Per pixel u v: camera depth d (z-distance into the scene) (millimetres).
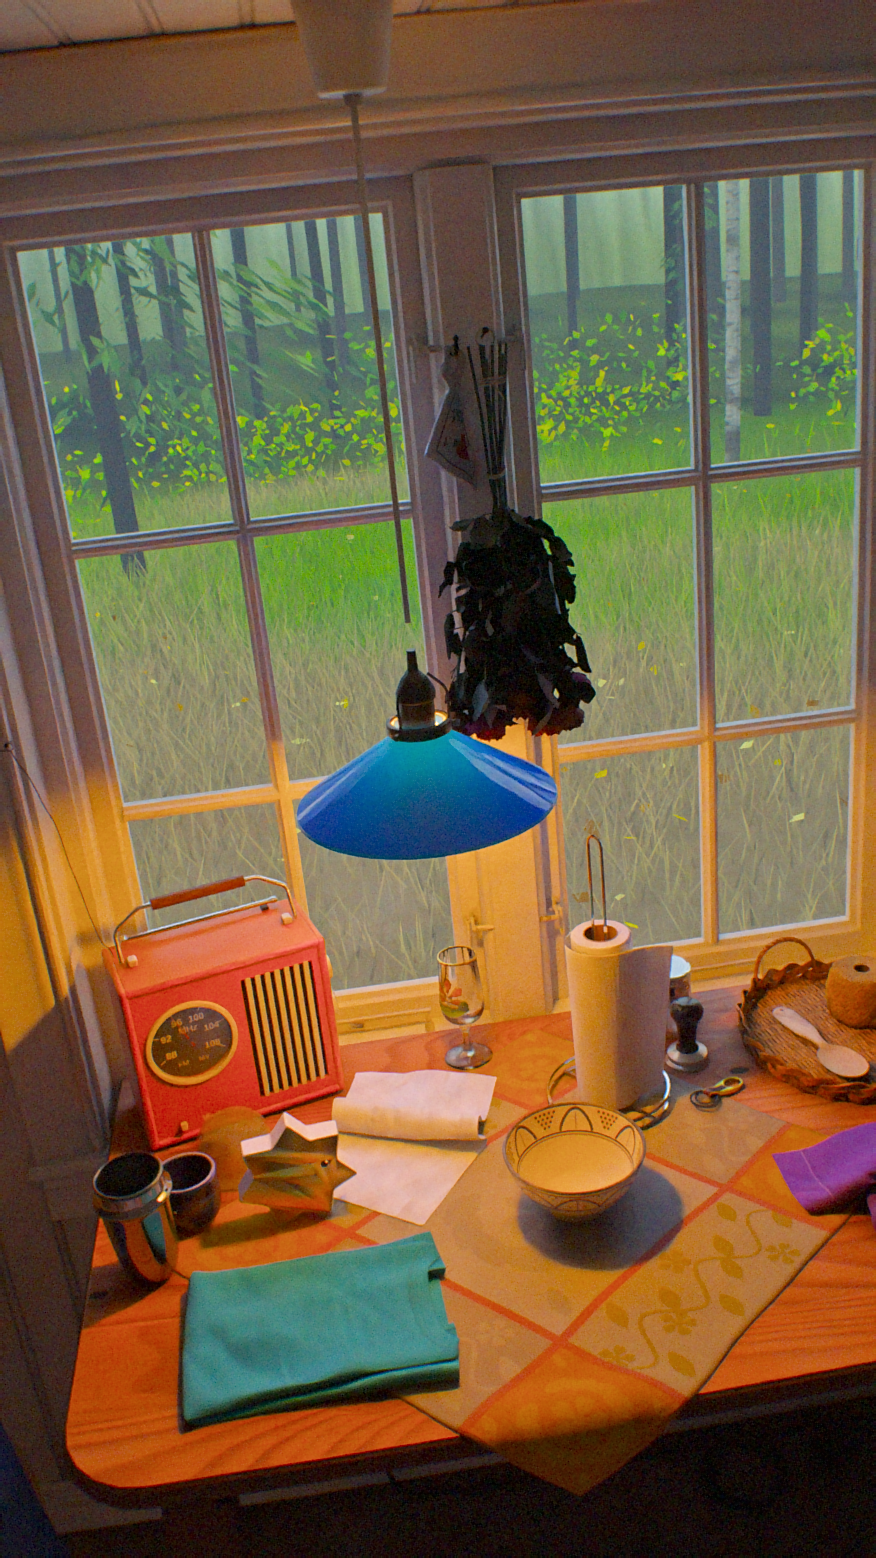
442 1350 1291
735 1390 1234
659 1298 1346
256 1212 1526
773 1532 1886
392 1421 1235
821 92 1392
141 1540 1971
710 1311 1322
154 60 1292
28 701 1616
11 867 1587
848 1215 1428
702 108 1462
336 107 1333
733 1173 1511
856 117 1484
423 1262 1413
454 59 1326
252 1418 1253
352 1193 1537
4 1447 1549
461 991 1712
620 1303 1345
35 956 1632
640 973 1573
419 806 1313
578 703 1588
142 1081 1604
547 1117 1532
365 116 1334
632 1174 1411
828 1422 2047
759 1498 1933
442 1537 1933
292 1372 1287
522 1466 1212
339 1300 1373
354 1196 1533
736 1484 1967
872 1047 1709
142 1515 1998
